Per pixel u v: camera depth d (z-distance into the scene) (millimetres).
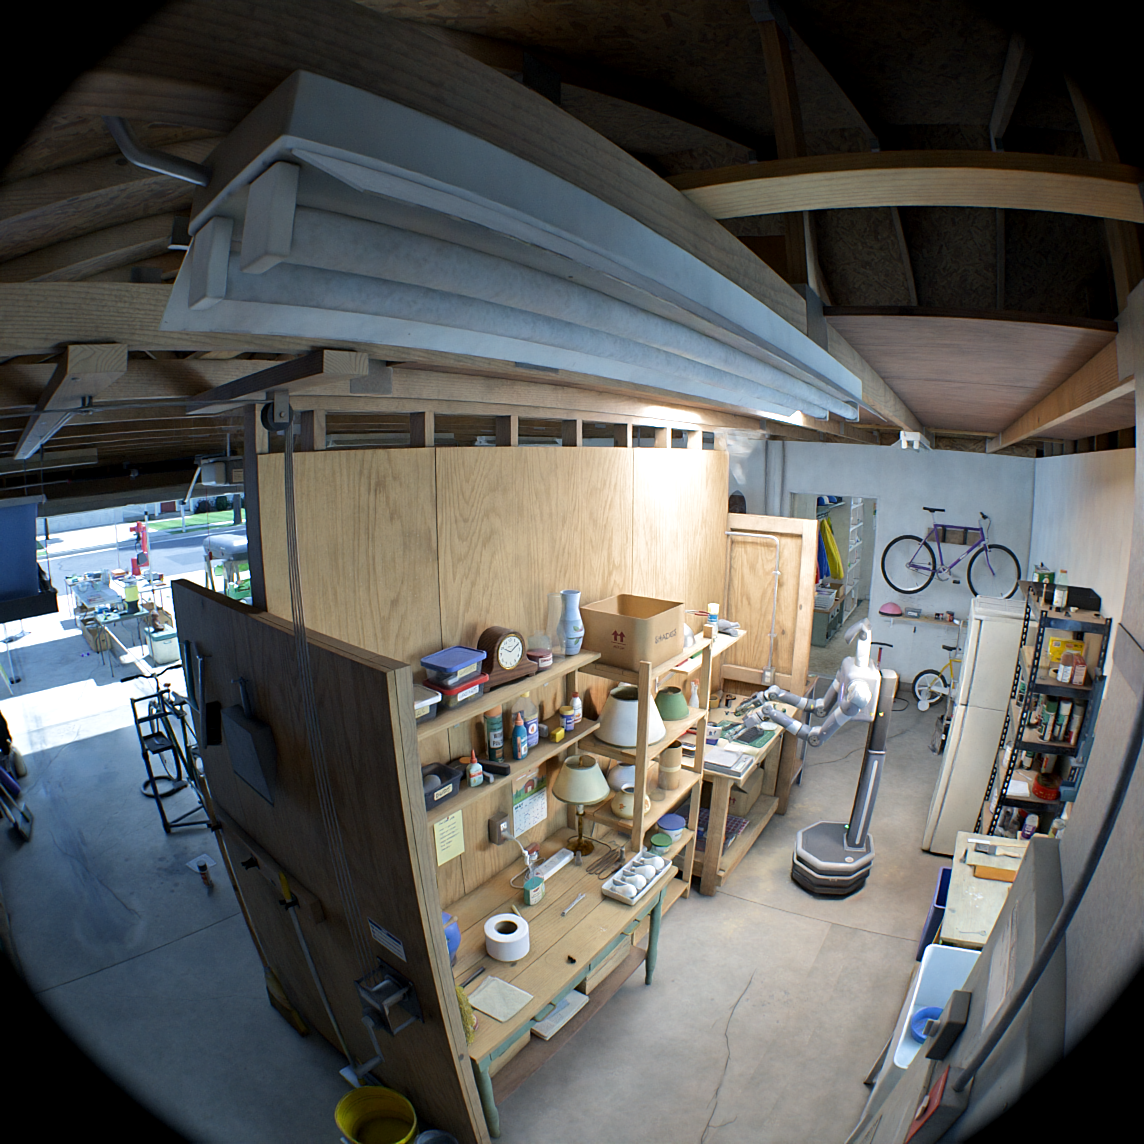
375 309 323
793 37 969
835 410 1000
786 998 2272
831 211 2838
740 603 3993
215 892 2831
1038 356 992
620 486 2804
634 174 445
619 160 425
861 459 6002
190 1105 1348
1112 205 313
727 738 3116
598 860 2435
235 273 242
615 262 365
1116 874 381
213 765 1846
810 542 3619
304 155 176
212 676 1664
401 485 1792
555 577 2470
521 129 331
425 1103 1519
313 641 1232
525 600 2330
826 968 2429
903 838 3451
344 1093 1673
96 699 5232
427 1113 1547
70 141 694
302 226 203
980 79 1211
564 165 371
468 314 377
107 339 585
